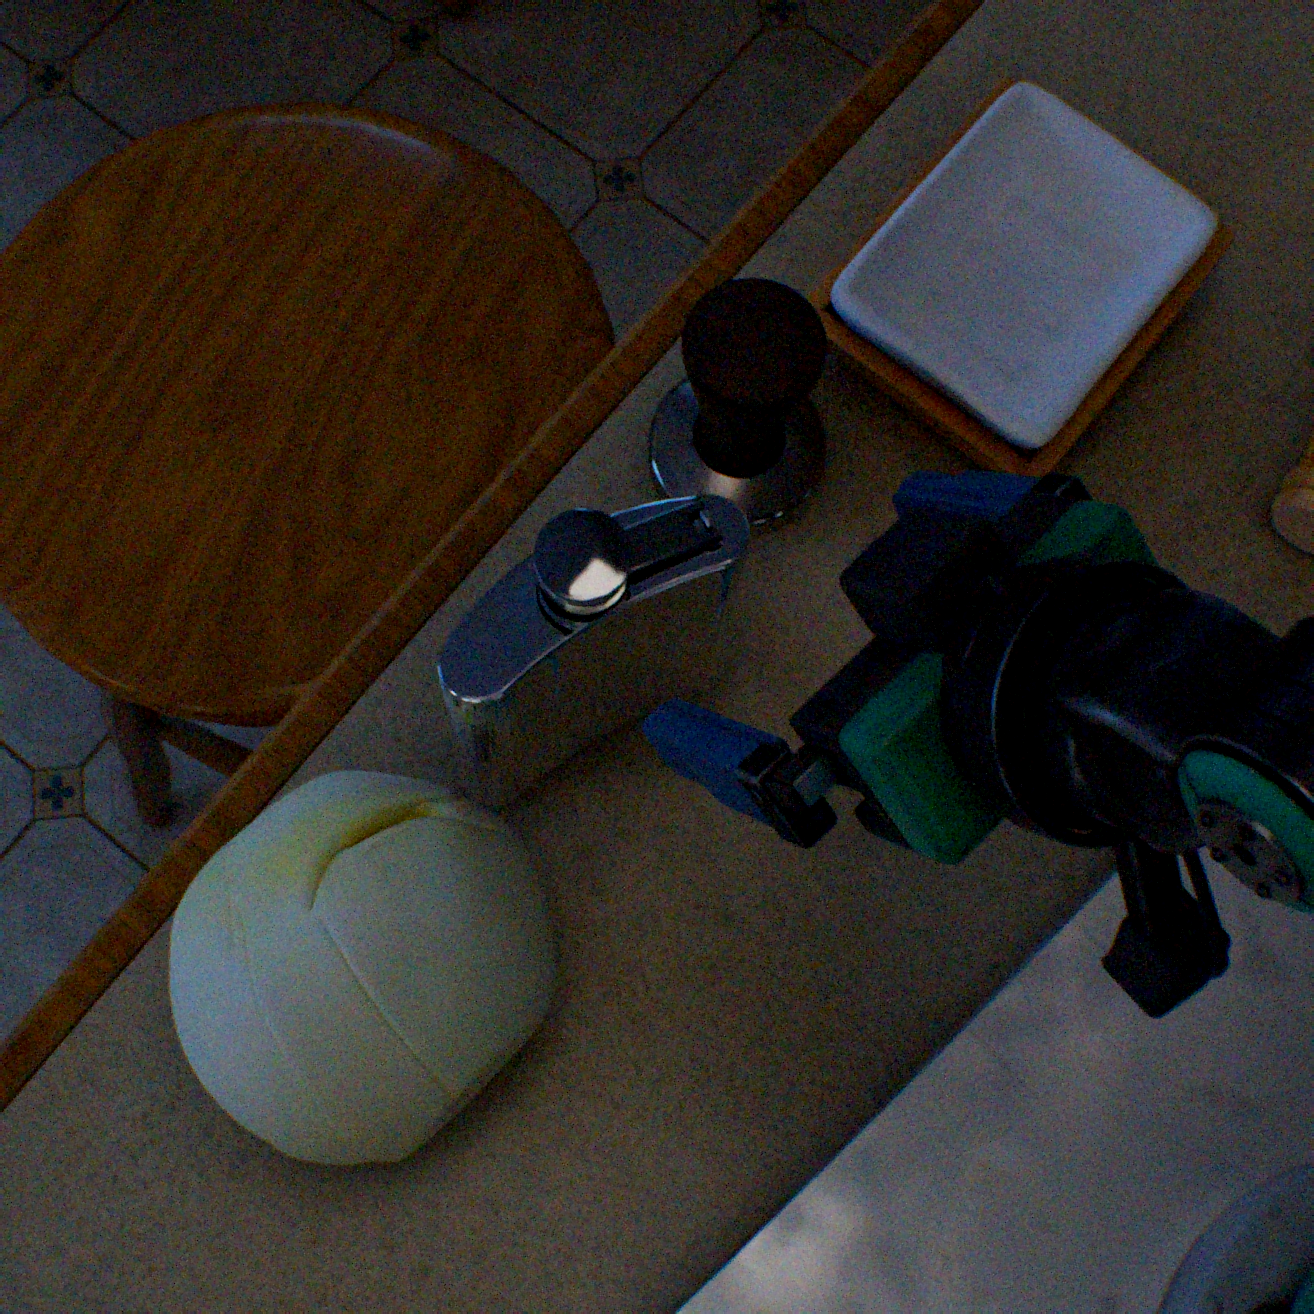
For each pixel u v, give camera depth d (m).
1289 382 0.728
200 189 1.061
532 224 1.058
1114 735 0.379
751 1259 0.622
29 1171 0.637
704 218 1.770
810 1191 0.629
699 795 0.678
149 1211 0.634
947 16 0.769
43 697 1.631
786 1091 0.651
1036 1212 0.628
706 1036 0.655
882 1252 0.623
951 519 0.437
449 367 1.036
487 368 1.035
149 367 1.033
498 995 0.575
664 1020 0.656
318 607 0.995
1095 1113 0.637
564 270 1.051
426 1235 0.635
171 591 0.996
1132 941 0.444
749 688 0.689
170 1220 0.634
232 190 1.061
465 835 0.588
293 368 1.036
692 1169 0.643
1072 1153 0.634
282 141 1.069
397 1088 0.564
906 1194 0.629
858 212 0.743
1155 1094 0.639
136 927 0.660
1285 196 0.751
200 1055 0.575
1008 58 0.765
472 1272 0.632
